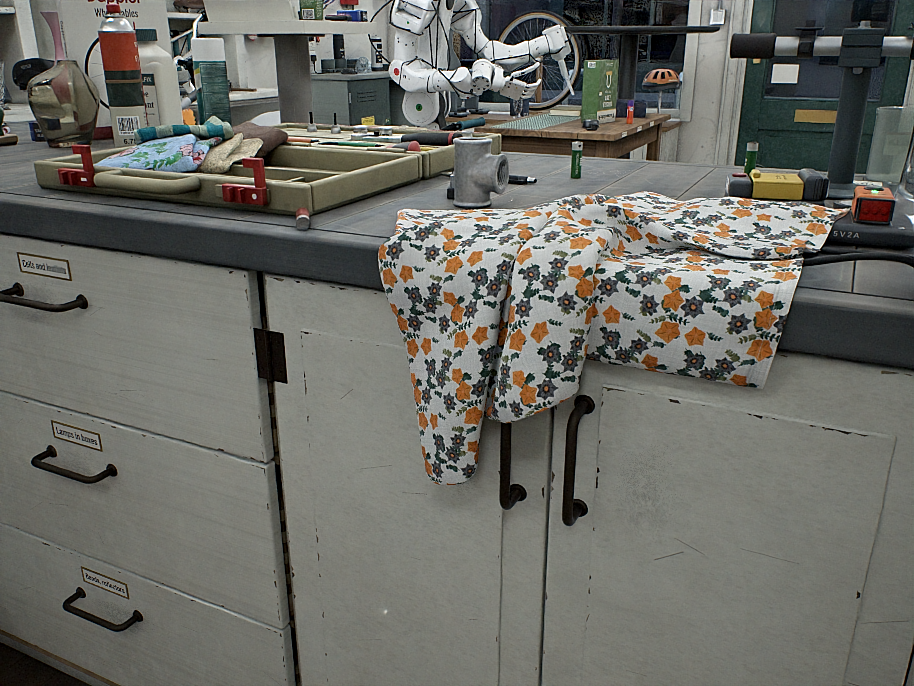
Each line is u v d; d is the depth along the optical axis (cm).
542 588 82.3
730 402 66.8
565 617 81.9
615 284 65.9
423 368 75.5
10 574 130.2
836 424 63.5
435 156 111.6
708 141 528.3
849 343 59.7
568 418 74.2
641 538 74.4
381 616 93.5
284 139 116.9
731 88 510.4
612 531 75.6
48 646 132.3
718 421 67.4
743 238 74.8
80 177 99.6
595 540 76.8
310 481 92.1
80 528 116.6
